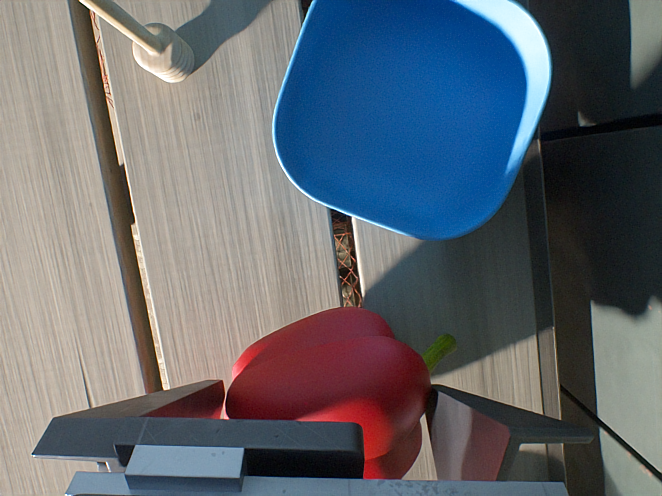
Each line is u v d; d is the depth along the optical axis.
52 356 0.247
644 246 0.199
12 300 0.243
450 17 0.207
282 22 0.225
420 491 0.096
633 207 0.203
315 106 0.221
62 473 0.255
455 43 0.217
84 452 0.102
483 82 0.221
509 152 0.200
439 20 0.211
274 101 0.230
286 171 0.189
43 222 0.237
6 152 0.233
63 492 0.257
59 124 0.231
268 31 0.225
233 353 0.246
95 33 0.557
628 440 0.230
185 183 0.235
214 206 0.236
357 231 0.239
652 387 0.206
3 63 0.227
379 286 0.242
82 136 0.232
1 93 0.229
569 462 0.301
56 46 0.226
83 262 0.240
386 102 0.225
